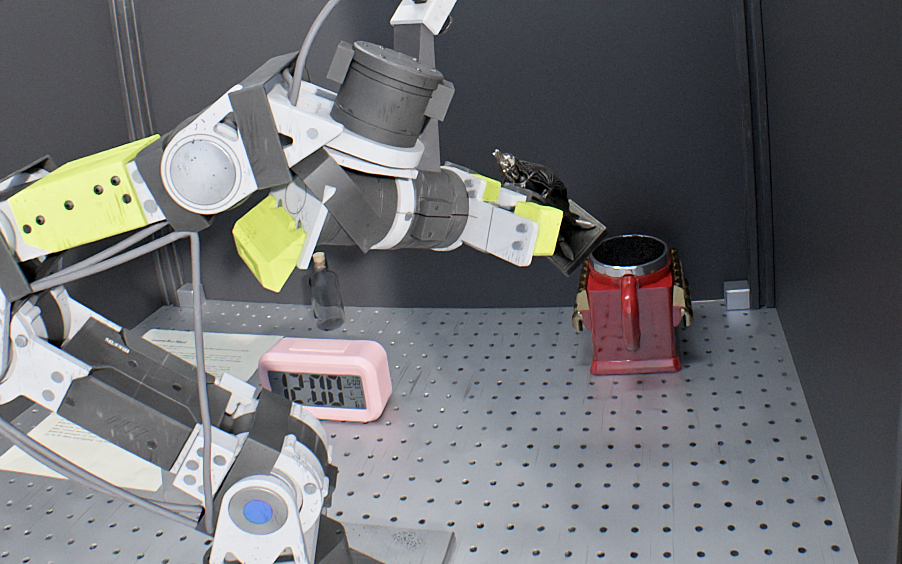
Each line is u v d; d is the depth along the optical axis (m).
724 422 0.617
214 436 0.378
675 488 0.538
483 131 0.880
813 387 0.592
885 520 0.371
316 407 0.671
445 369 0.762
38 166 0.417
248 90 0.362
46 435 0.638
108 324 0.414
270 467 0.384
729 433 0.600
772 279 0.812
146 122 0.943
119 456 0.609
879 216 0.389
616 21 0.844
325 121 0.373
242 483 0.374
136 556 0.483
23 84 0.754
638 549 0.476
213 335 0.860
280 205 0.398
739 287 0.828
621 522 0.507
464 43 0.874
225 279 0.960
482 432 0.642
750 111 0.800
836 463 0.501
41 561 0.472
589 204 0.868
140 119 0.924
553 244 0.436
